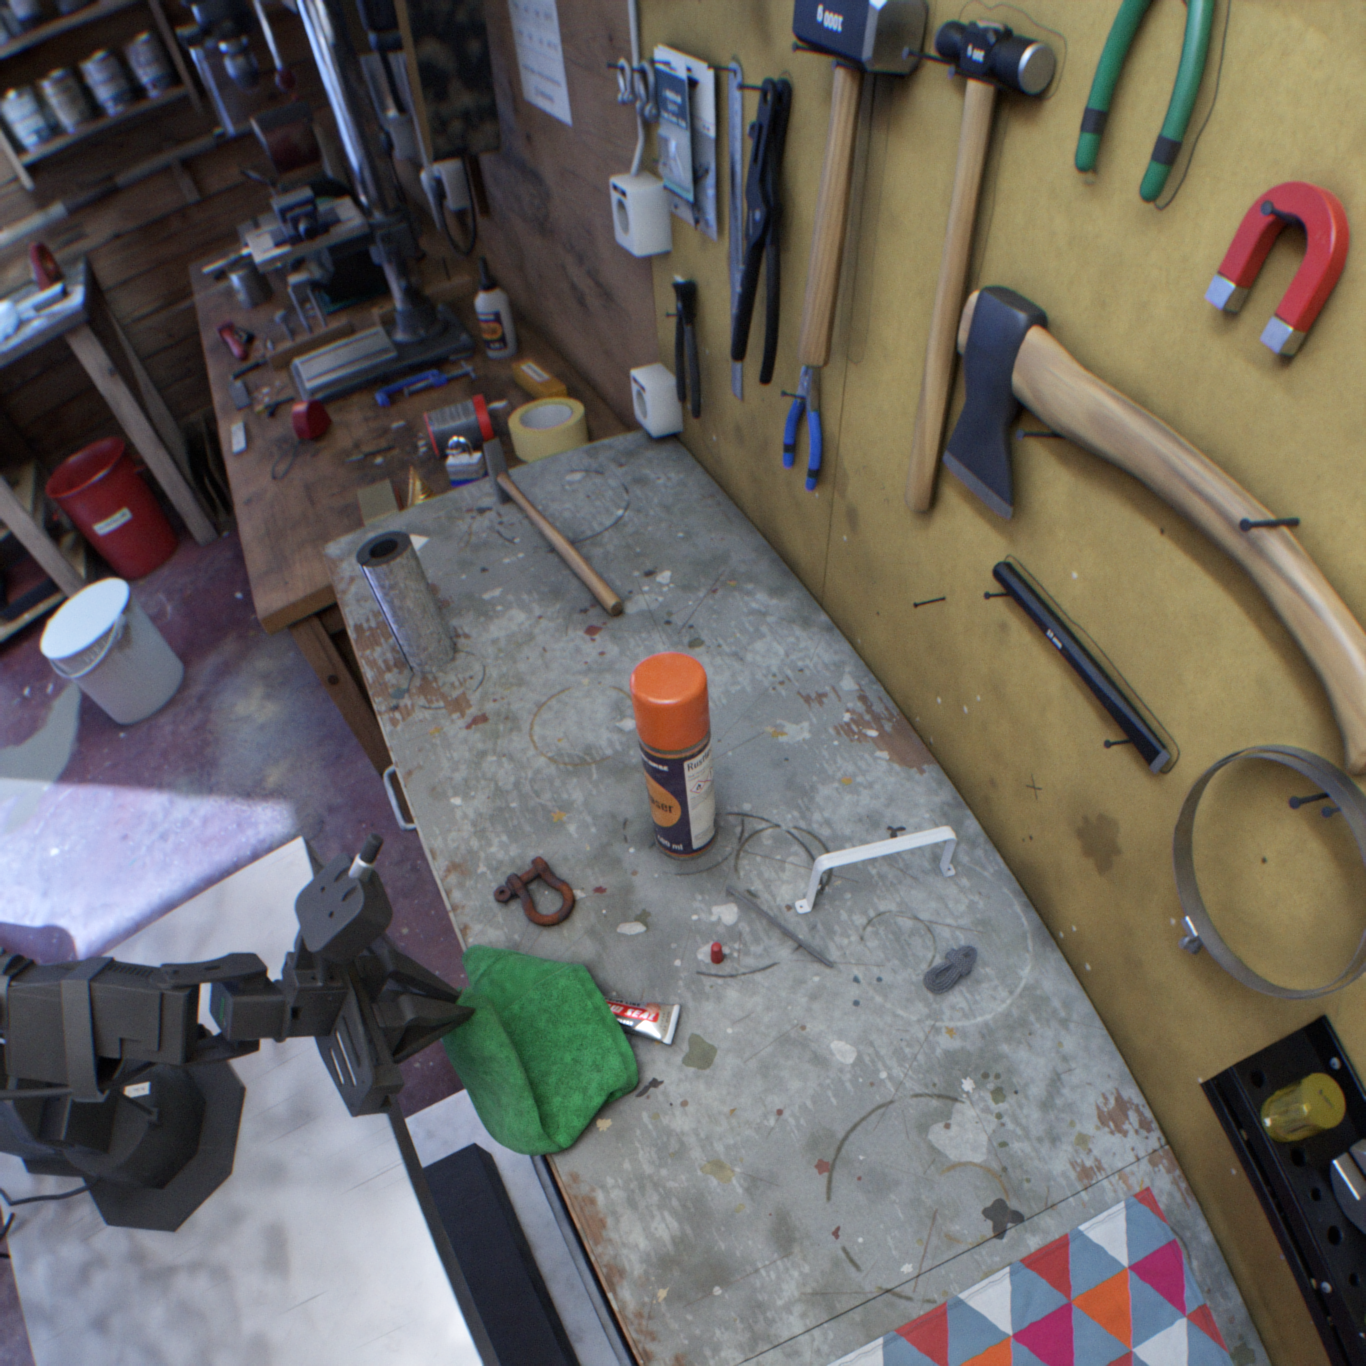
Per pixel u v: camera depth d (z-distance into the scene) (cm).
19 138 81.6
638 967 66.9
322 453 91.9
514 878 65.9
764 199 37.8
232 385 96.9
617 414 91.6
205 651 187.5
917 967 67.2
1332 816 34.9
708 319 57.6
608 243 62.5
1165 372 27.1
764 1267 63.0
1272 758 33.9
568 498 77.4
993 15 18.6
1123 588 39.2
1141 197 20.1
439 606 74.2
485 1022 56.4
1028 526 42.8
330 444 92.3
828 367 48.7
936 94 23.9
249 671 185.3
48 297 109.2
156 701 180.9
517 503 73.3
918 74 23.6
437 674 72.4
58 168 96.2
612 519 76.6
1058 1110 65.4
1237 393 24.8
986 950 67.6
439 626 68.1
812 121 31.0
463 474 87.1
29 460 158.9
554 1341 132.6
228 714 182.8
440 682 72.2
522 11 42.7
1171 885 50.3
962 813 69.9
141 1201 65.5
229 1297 65.1
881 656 69.7
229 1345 64.4
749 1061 65.7
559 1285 144.1
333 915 38.6
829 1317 62.5
